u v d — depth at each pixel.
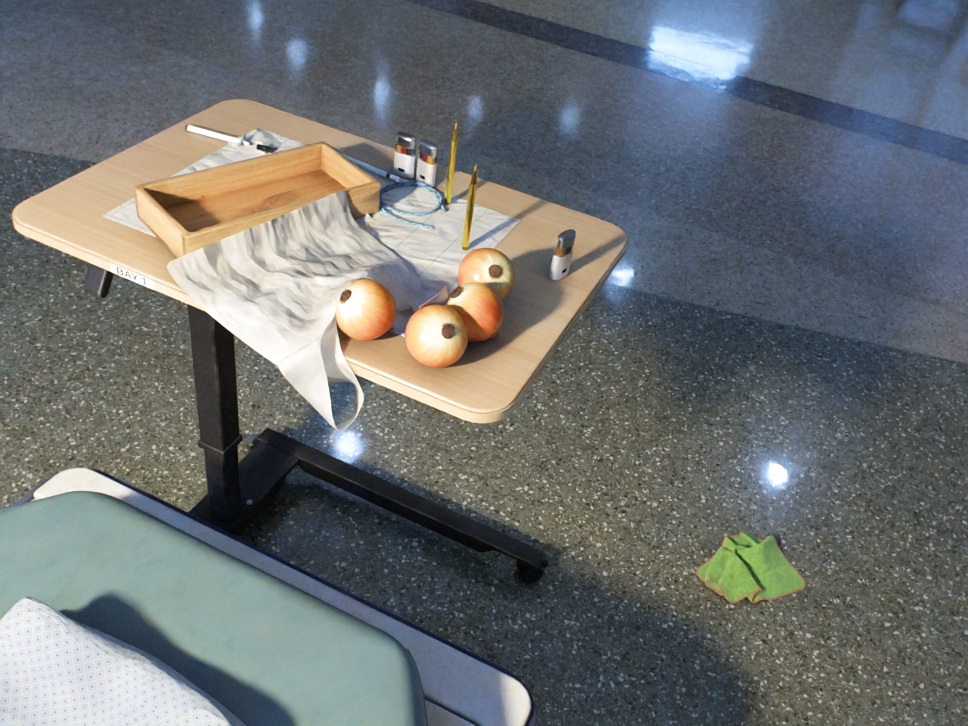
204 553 1.127
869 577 2.104
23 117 3.278
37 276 2.579
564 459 2.277
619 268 2.997
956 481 2.397
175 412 2.234
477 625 1.872
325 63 3.989
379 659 1.043
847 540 2.185
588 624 1.908
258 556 1.287
